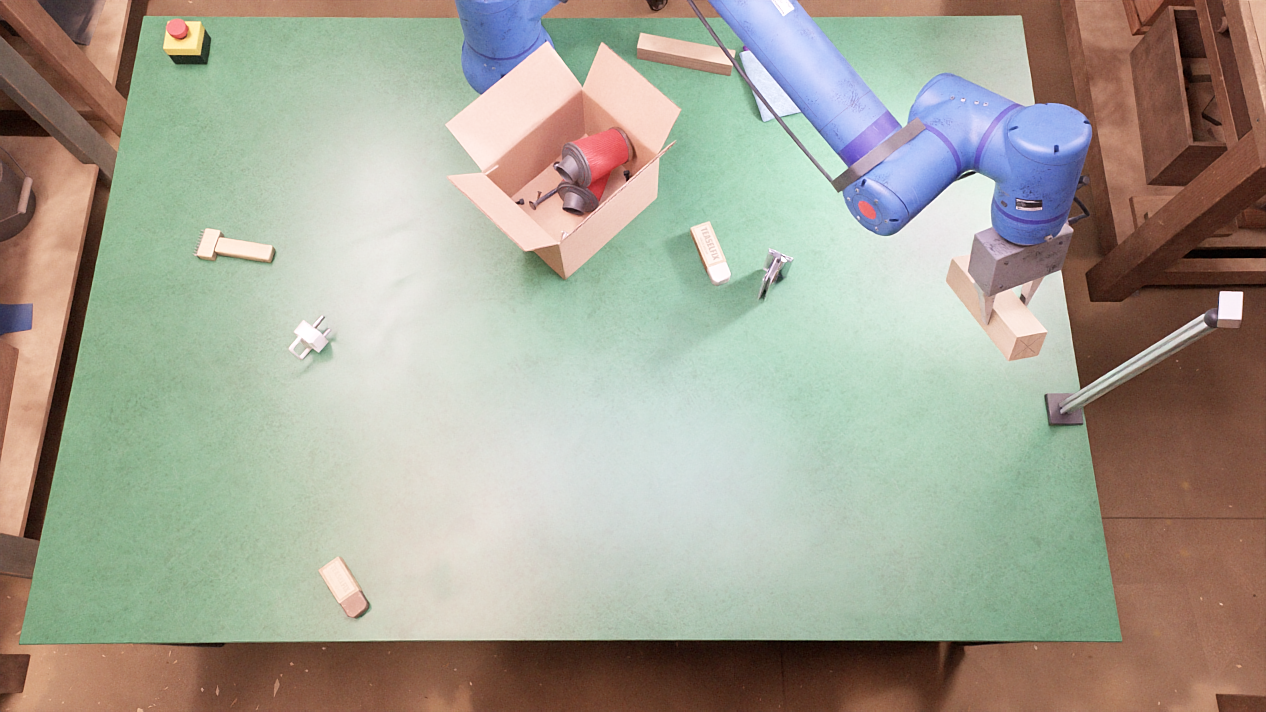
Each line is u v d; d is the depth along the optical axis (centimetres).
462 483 170.5
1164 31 249.7
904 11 292.9
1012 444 172.6
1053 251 133.9
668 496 169.6
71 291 248.7
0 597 236.9
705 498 169.5
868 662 231.4
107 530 167.9
